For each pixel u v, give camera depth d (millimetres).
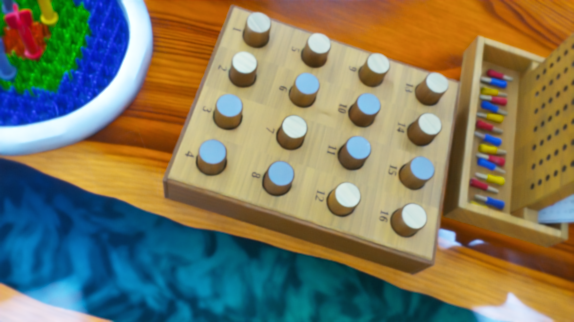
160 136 525
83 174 497
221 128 483
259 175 471
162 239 488
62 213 480
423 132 496
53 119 503
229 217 507
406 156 508
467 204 521
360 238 470
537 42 669
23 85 496
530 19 682
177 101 543
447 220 551
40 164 492
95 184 495
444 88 518
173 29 575
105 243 477
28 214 473
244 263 493
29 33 475
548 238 536
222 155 447
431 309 511
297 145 483
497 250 548
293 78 517
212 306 474
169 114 536
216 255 491
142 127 525
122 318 456
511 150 592
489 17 669
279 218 467
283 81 514
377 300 504
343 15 627
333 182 483
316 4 625
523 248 555
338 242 486
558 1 706
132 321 457
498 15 674
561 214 537
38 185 485
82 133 495
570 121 497
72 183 491
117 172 503
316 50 507
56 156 498
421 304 511
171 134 528
